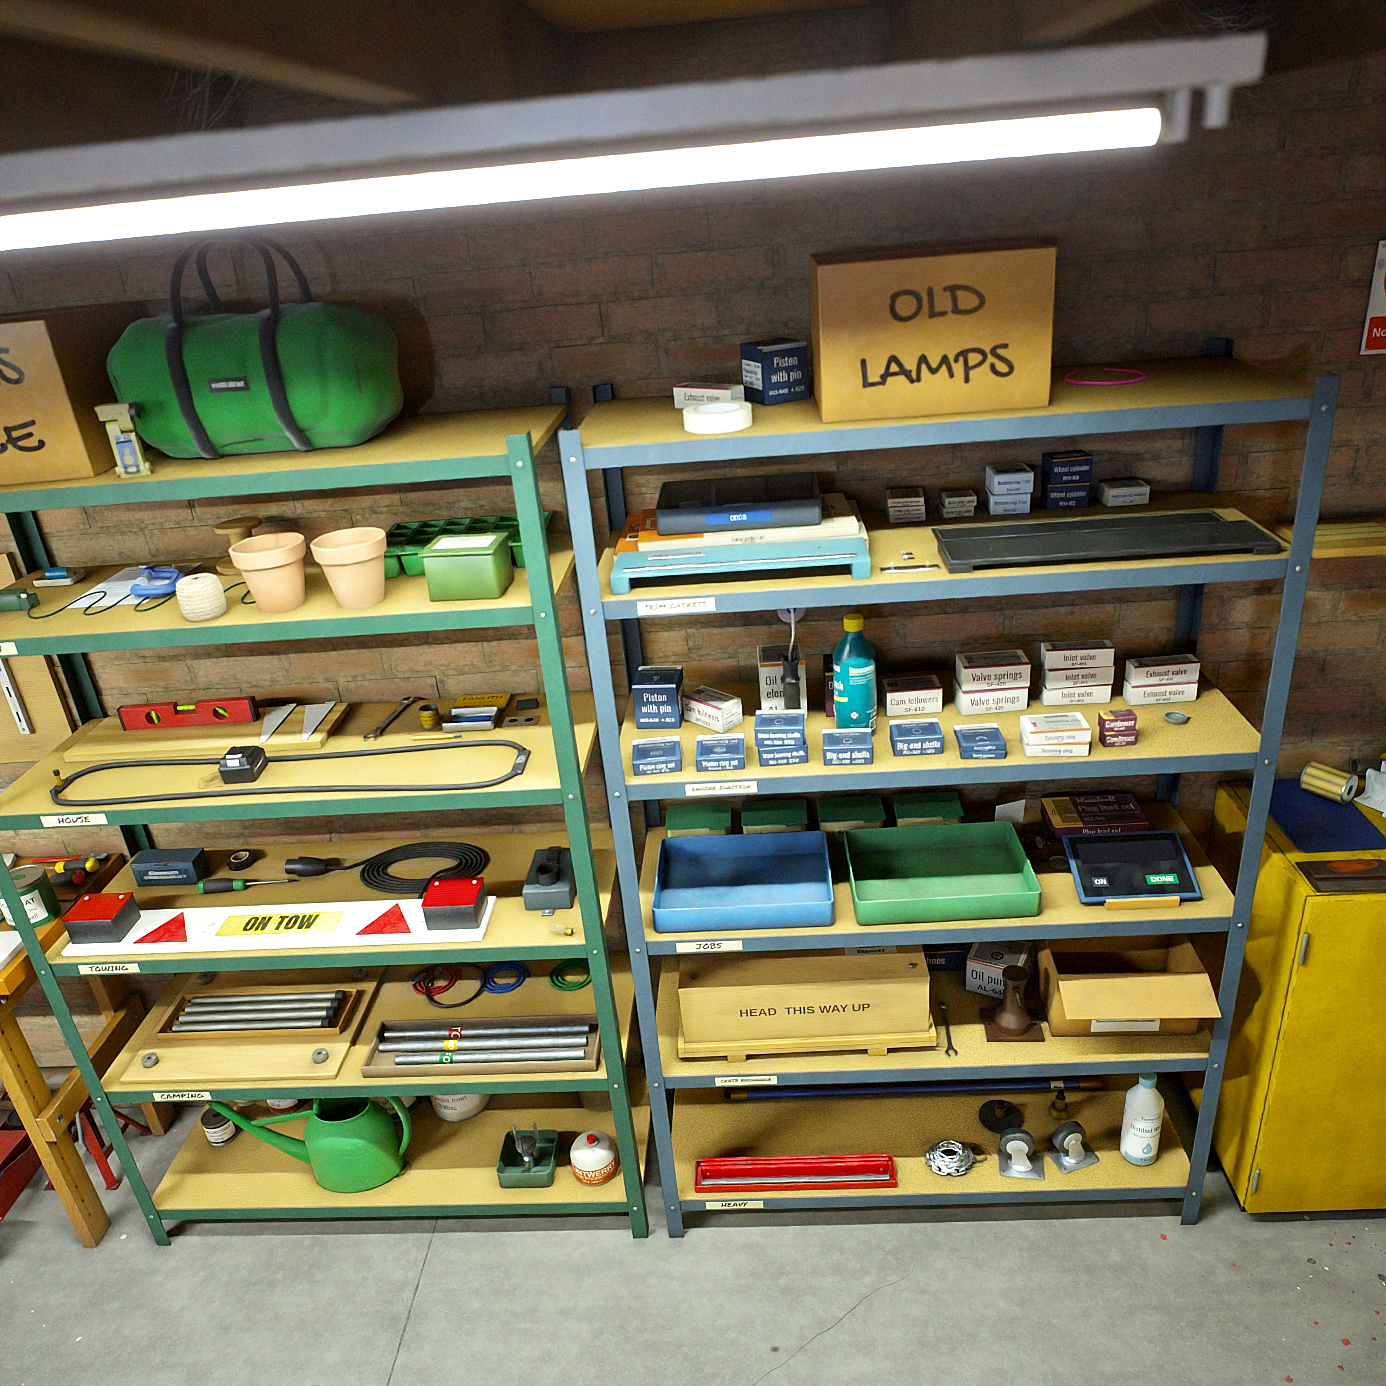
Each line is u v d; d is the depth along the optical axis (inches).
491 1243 99.01
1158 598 88.04
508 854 96.44
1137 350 79.72
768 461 84.40
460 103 44.47
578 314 80.16
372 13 34.31
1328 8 60.42
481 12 48.94
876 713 80.94
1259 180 74.50
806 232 77.14
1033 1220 96.57
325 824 100.83
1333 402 64.05
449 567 72.95
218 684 94.88
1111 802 93.20
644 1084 109.00
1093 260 77.21
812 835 91.72
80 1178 100.10
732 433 67.61
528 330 80.81
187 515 88.14
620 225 77.41
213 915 90.69
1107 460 83.36
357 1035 97.21
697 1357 87.71
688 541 76.34
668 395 81.86
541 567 70.56
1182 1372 83.31
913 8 60.93
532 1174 97.68
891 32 70.34
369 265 79.24
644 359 81.41
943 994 95.90
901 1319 89.22
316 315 68.61
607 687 74.14
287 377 69.15
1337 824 87.16
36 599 80.90
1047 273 63.81
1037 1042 89.74
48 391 69.47
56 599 82.02
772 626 90.37
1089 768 75.55
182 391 70.11
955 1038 90.94
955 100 39.62
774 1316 90.39
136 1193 98.44
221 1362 90.43
